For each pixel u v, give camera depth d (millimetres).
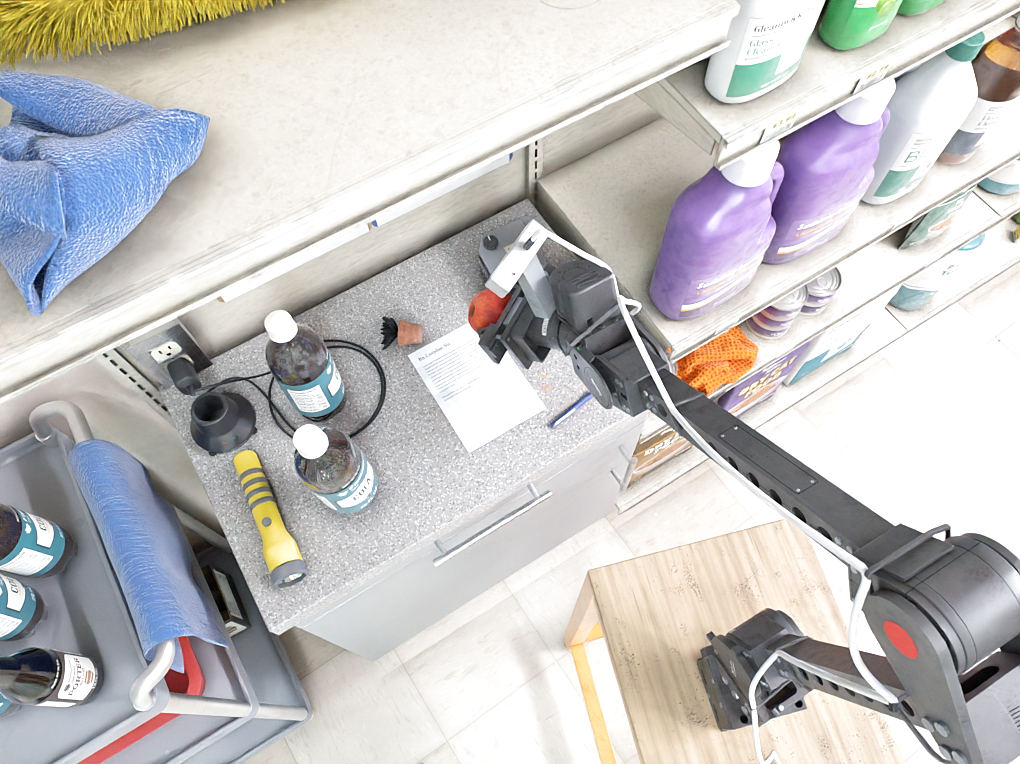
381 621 1347
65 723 929
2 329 488
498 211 1207
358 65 584
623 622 1001
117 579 992
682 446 1722
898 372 2047
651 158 1193
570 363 1073
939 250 1500
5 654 966
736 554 1037
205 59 590
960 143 1131
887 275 1477
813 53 759
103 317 497
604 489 1493
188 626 914
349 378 1070
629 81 612
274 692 1591
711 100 734
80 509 1047
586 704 1583
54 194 433
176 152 508
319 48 593
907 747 1656
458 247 1163
